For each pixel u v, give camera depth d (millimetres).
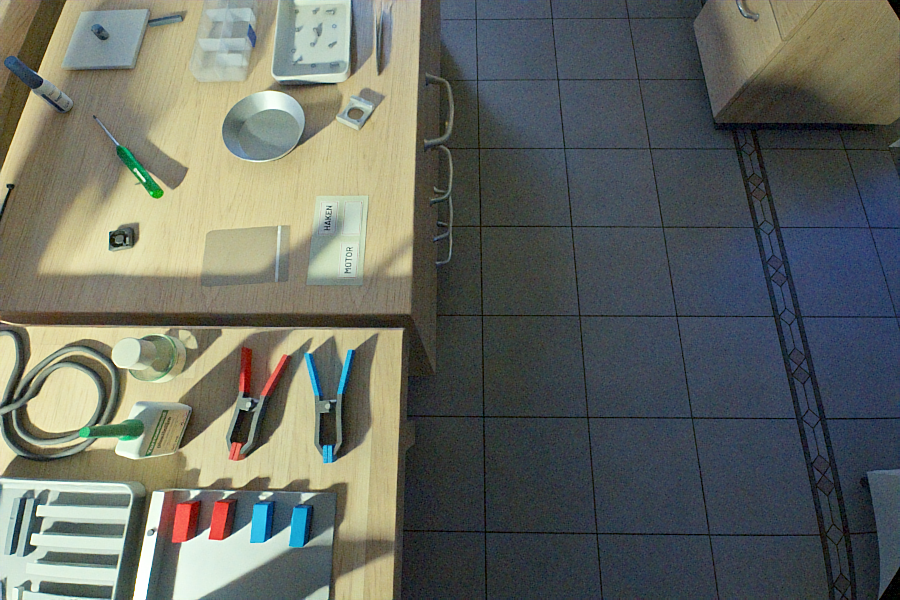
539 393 1180
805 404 1151
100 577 315
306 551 325
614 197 1352
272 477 344
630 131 1424
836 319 1217
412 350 680
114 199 482
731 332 1215
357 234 460
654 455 1124
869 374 1169
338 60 529
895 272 1254
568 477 1114
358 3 561
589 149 1407
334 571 323
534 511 1093
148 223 472
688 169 1375
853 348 1191
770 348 1198
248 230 466
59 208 481
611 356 1204
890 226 1298
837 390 1159
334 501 335
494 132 1436
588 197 1354
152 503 327
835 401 1151
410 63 528
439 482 1120
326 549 325
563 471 1119
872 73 1145
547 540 1072
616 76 1493
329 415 358
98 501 339
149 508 340
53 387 371
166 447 334
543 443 1141
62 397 368
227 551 326
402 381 366
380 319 456
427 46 695
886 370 1171
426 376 1202
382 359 370
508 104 1469
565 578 1046
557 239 1315
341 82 523
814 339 1202
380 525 332
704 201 1340
